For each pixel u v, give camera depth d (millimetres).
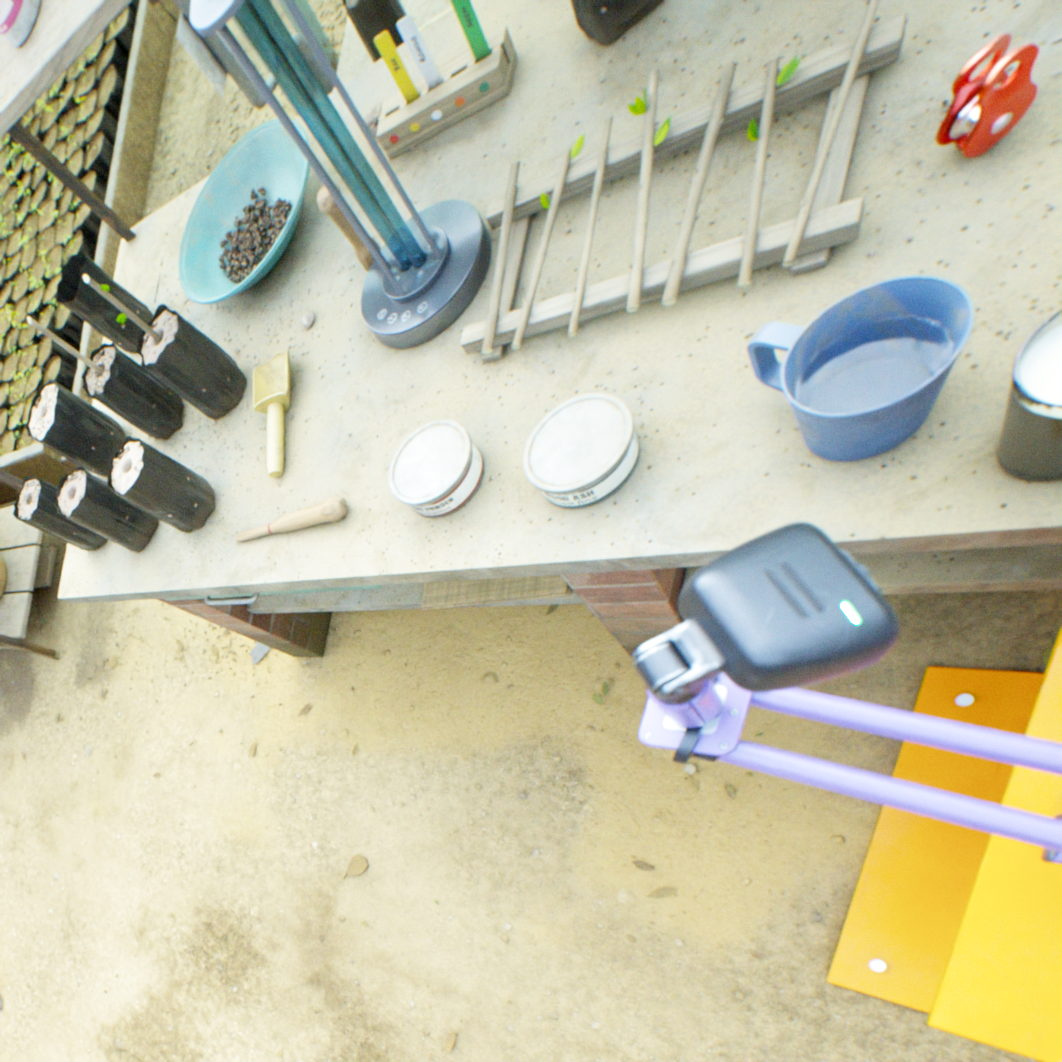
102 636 2610
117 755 2480
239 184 1089
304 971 1831
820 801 1145
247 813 2022
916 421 528
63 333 2771
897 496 554
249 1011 1947
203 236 1127
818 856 1140
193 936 2127
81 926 2530
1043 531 506
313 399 989
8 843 2946
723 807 1236
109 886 2438
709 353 653
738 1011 1195
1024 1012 573
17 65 889
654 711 509
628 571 891
